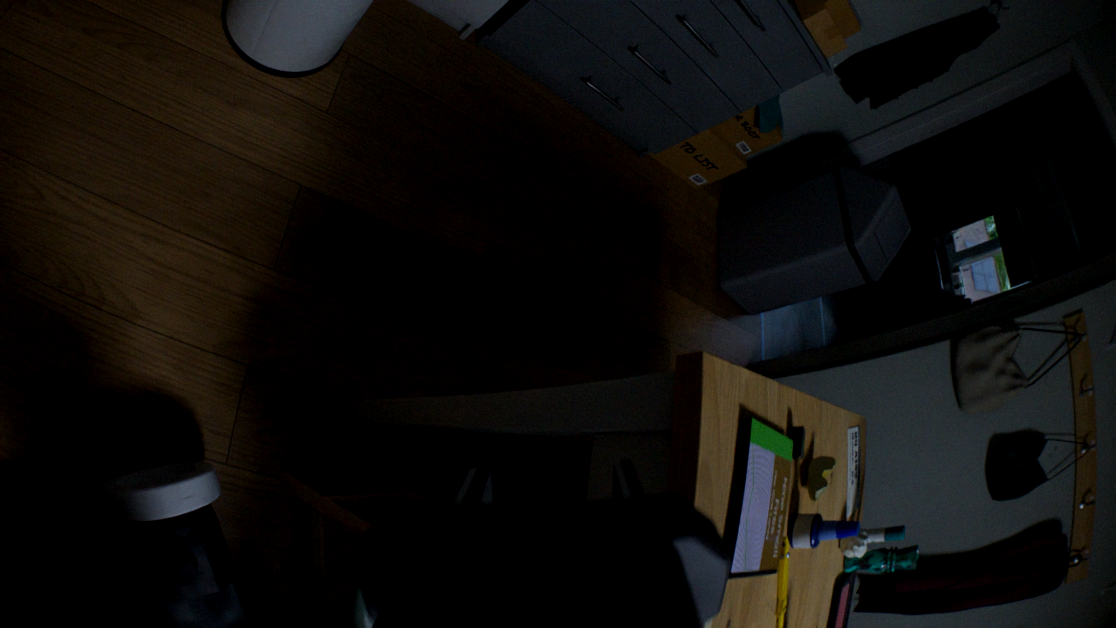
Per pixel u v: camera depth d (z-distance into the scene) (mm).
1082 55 764
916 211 2379
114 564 472
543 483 1061
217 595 526
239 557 712
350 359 966
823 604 435
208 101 936
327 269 995
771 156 2177
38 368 611
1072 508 438
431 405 686
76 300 687
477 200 1278
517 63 1514
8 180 647
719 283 1928
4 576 356
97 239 738
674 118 1552
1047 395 689
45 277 660
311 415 885
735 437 361
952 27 1113
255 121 988
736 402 374
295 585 747
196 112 914
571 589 105
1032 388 752
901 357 1253
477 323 1169
